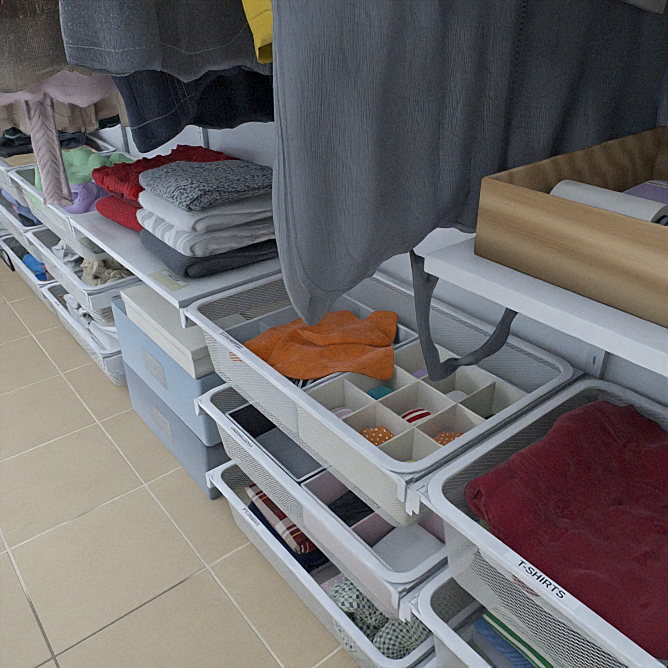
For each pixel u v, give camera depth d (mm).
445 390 1128
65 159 1993
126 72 761
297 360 1119
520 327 1073
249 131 1554
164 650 1205
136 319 1529
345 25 446
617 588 661
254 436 1376
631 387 941
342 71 463
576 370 973
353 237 530
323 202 499
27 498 1562
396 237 594
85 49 697
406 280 1269
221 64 799
